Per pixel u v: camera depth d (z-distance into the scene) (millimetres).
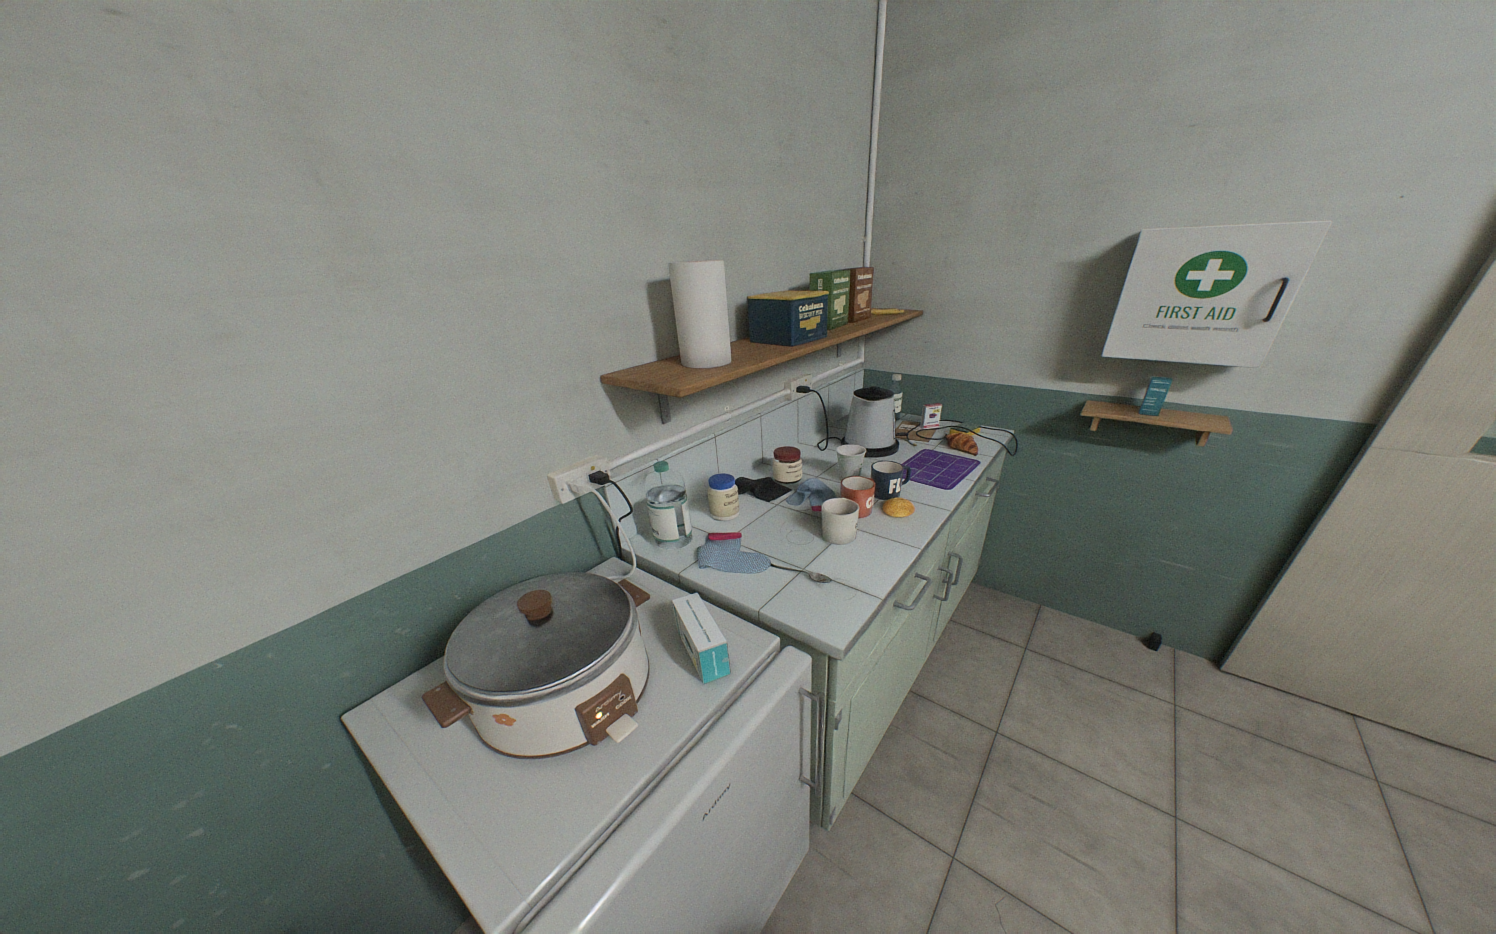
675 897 623
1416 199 992
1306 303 1142
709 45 942
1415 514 1156
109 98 447
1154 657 1633
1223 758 1313
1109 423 1484
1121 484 1539
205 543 577
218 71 491
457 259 704
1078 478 1606
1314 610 1351
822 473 1403
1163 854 1117
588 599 686
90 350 476
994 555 1912
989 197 1412
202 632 597
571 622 640
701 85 953
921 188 1504
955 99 1359
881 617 966
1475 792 1210
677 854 594
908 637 1216
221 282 531
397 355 678
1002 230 1429
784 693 731
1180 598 1583
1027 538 1801
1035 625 1789
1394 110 962
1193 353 1204
